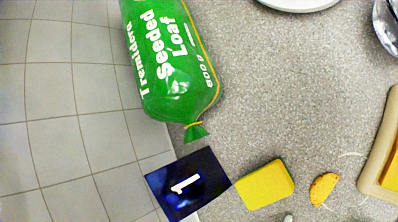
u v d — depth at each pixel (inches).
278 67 11.53
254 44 12.23
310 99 10.60
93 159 10.91
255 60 12.32
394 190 6.33
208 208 15.51
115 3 16.29
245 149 13.28
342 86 9.35
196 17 14.50
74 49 11.67
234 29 12.88
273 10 11.16
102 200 10.32
